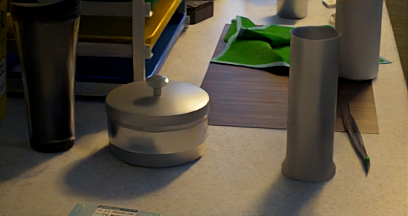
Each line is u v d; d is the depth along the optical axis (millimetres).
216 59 1139
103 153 866
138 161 833
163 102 840
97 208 754
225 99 1007
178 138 827
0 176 814
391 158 858
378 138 905
